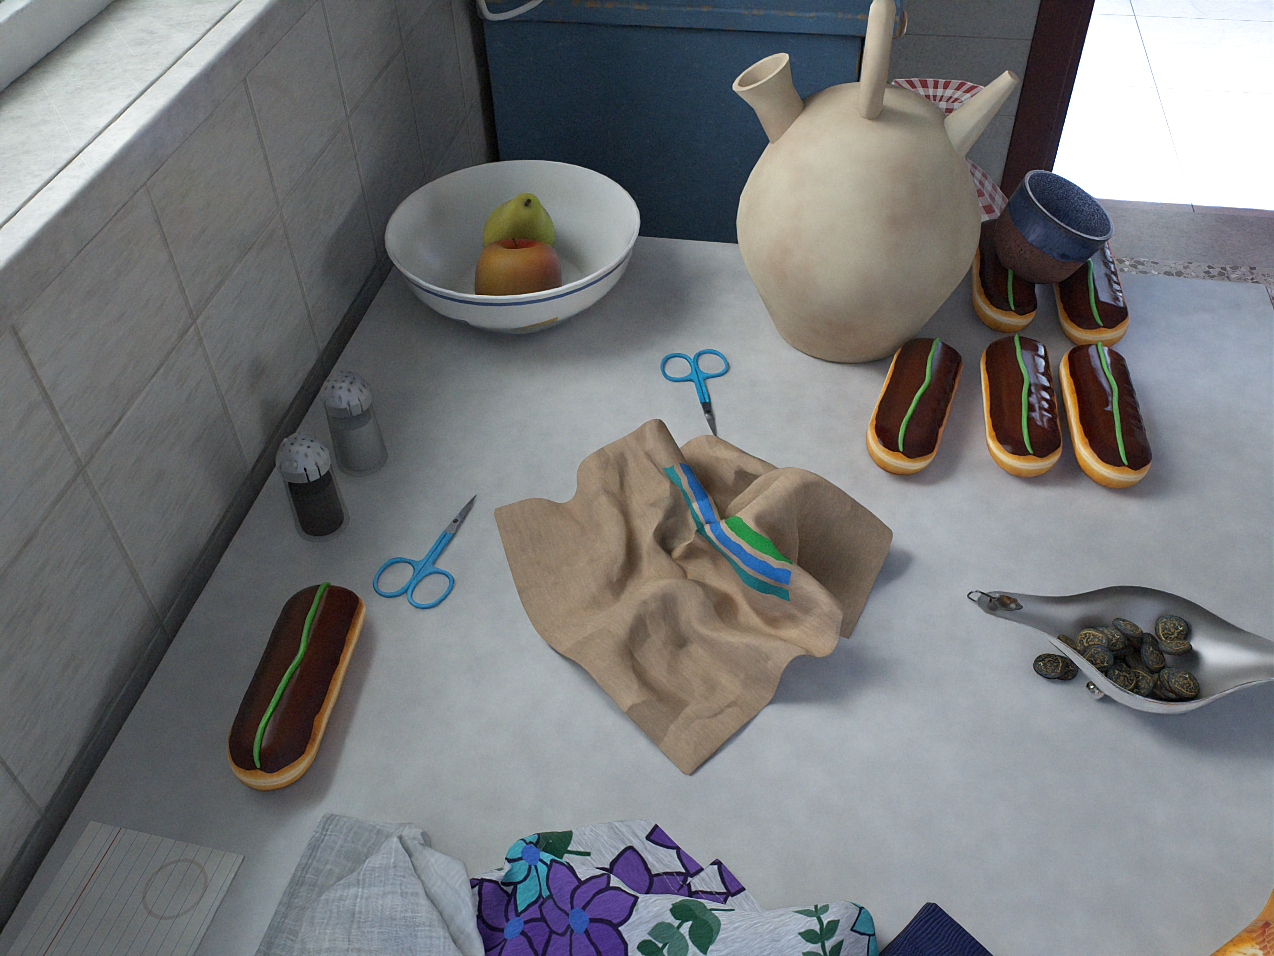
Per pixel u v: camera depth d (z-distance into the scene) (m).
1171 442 0.886
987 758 0.693
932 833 0.659
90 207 0.649
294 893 0.643
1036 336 0.986
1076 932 0.615
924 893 0.634
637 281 1.063
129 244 0.718
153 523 0.778
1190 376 0.941
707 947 0.581
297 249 0.944
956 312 1.014
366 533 0.843
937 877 0.640
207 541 0.852
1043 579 0.792
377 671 0.753
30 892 0.650
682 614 0.755
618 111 1.331
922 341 0.925
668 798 0.680
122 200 0.677
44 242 0.614
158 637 0.800
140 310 0.737
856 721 0.714
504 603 0.791
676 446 0.821
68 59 0.764
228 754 0.681
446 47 1.236
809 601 0.722
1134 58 3.052
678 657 0.743
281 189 0.906
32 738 0.677
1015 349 0.916
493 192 1.077
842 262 0.860
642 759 0.700
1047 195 1.004
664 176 1.378
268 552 0.833
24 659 0.662
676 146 1.348
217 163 0.809
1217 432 0.892
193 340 0.803
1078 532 0.822
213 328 0.828
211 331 0.825
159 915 0.637
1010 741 0.701
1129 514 0.833
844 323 0.903
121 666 0.759
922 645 0.755
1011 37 2.122
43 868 0.661
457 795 0.686
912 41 2.161
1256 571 0.791
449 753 0.707
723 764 0.696
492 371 0.975
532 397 0.948
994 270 0.996
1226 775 0.680
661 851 0.650
